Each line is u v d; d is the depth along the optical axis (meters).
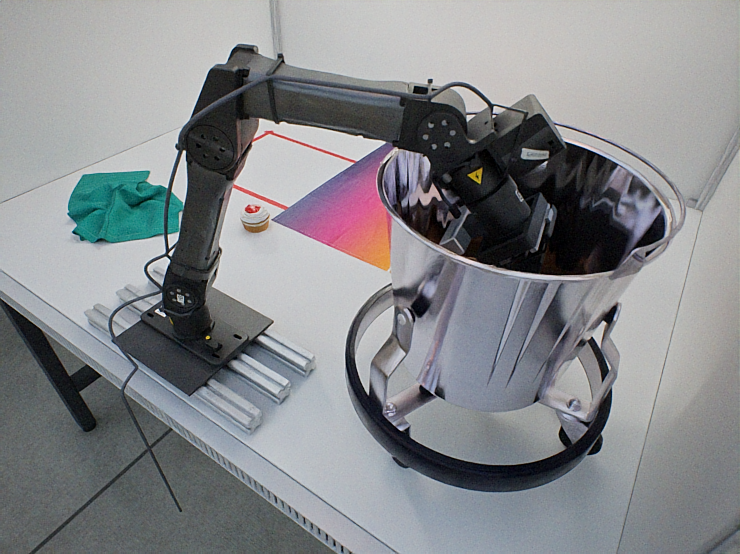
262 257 1.027
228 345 0.781
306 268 1.003
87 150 1.282
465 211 0.631
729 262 0.710
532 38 1.234
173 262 0.679
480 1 1.256
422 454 0.572
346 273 0.995
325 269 1.003
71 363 1.805
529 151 0.513
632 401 0.776
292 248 1.053
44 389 1.716
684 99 1.124
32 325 1.286
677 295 0.972
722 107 1.092
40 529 1.365
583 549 0.607
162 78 1.383
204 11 1.413
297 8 1.575
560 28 1.188
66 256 1.011
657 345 0.869
